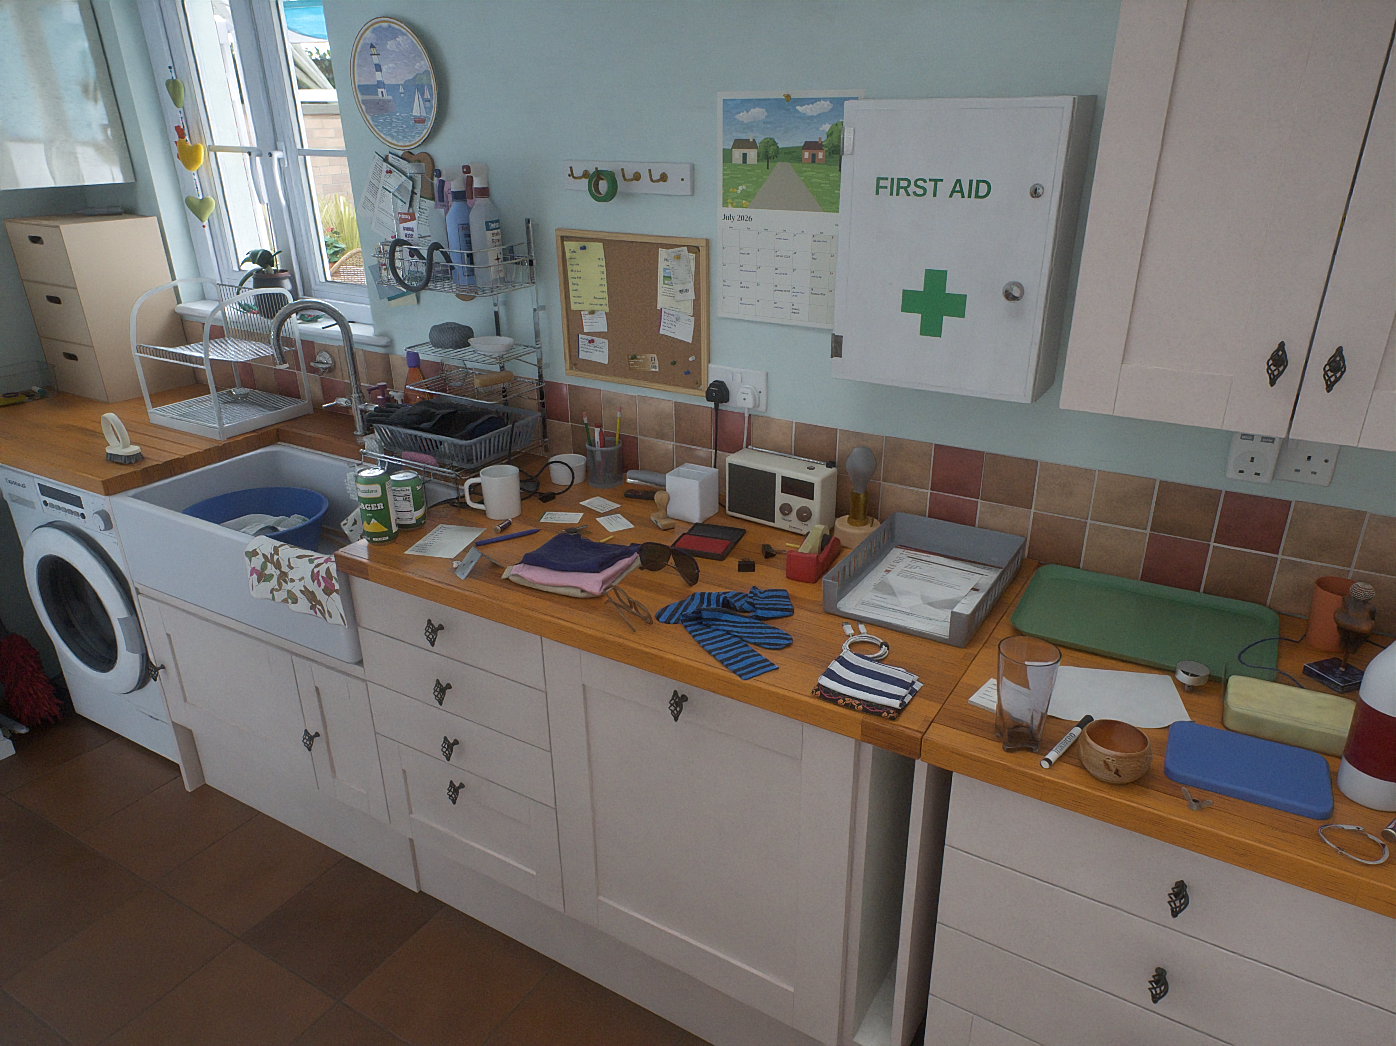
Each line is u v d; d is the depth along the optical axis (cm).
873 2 166.5
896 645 157.6
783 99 180.0
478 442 216.2
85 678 281.3
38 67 263.3
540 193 216.1
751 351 202.4
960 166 153.9
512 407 236.8
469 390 226.1
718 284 200.3
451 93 219.2
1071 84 155.6
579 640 164.6
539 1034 200.2
